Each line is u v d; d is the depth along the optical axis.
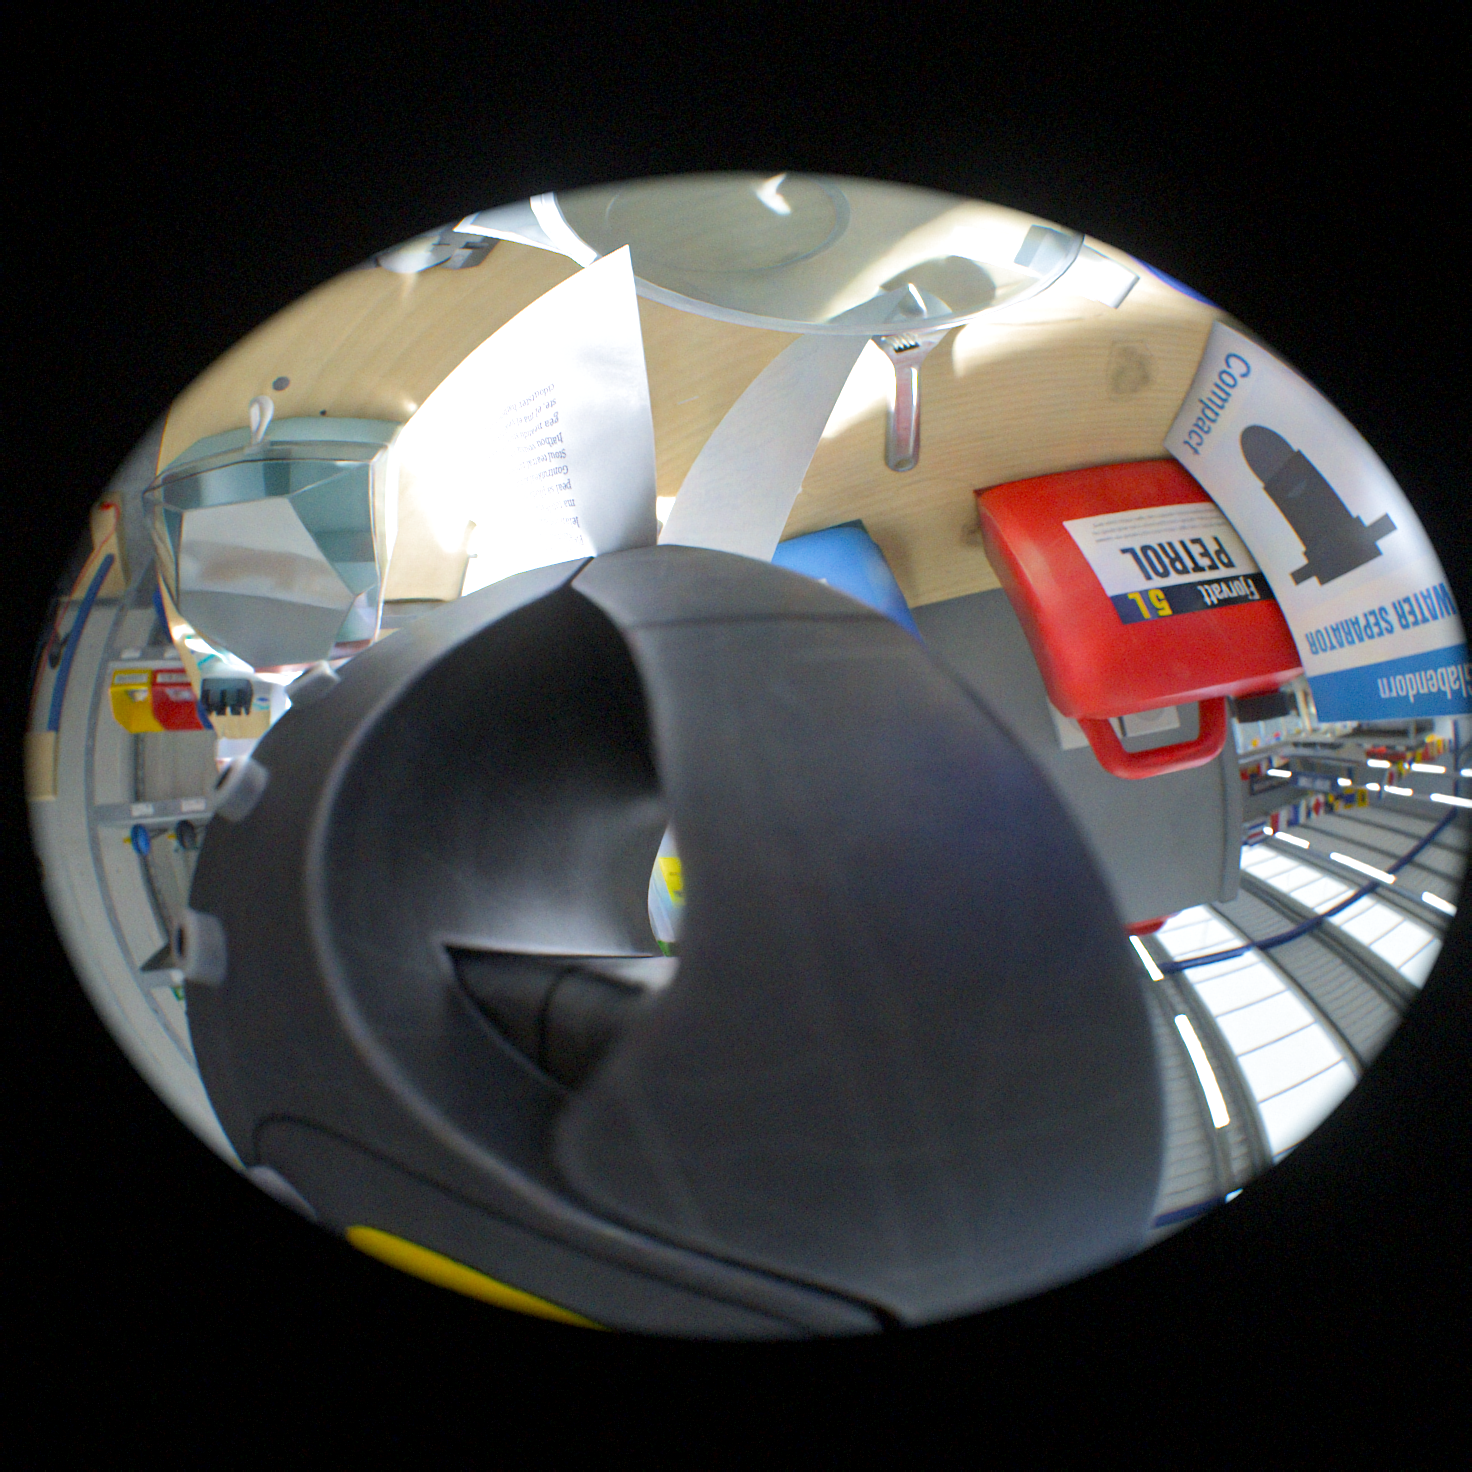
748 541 0.085
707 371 0.097
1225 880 0.284
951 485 0.203
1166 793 0.350
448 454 0.069
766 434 0.074
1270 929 2.617
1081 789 0.411
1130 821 0.377
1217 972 2.622
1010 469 0.176
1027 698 0.440
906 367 0.089
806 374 0.057
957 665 0.479
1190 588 0.132
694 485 0.122
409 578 0.197
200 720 0.395
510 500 0.075
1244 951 2.543
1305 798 4.820
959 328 0.058
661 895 0.735
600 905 0.058
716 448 0.104
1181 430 0.069
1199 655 0.138
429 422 0.055
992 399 0.108
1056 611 0.193
